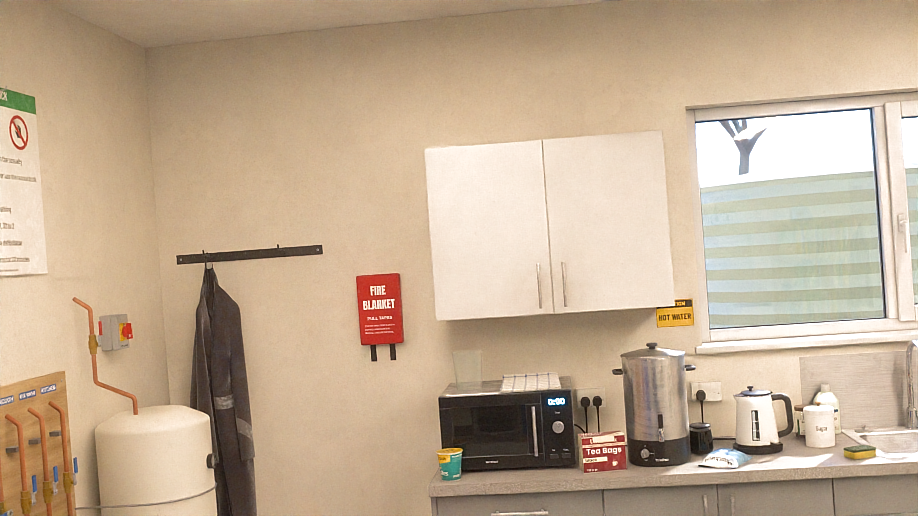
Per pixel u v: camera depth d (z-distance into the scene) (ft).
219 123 13.915
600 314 13.368
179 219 14.001
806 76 13.022
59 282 11.210
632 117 13.282
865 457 11.330
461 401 12.087
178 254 14.010
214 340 13.489
